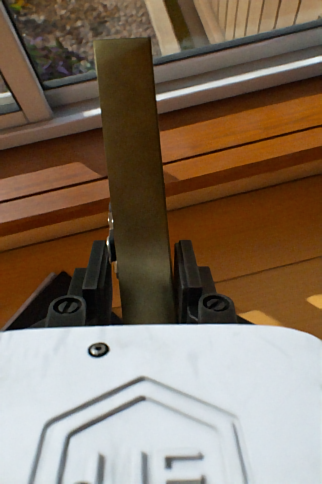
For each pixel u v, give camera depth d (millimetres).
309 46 622
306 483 69
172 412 82
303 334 103
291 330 104
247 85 605
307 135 584
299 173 713
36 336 100
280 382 89
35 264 690
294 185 723
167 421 80
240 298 647
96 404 83
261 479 69
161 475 69
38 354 94
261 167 580
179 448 73
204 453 74
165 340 99
